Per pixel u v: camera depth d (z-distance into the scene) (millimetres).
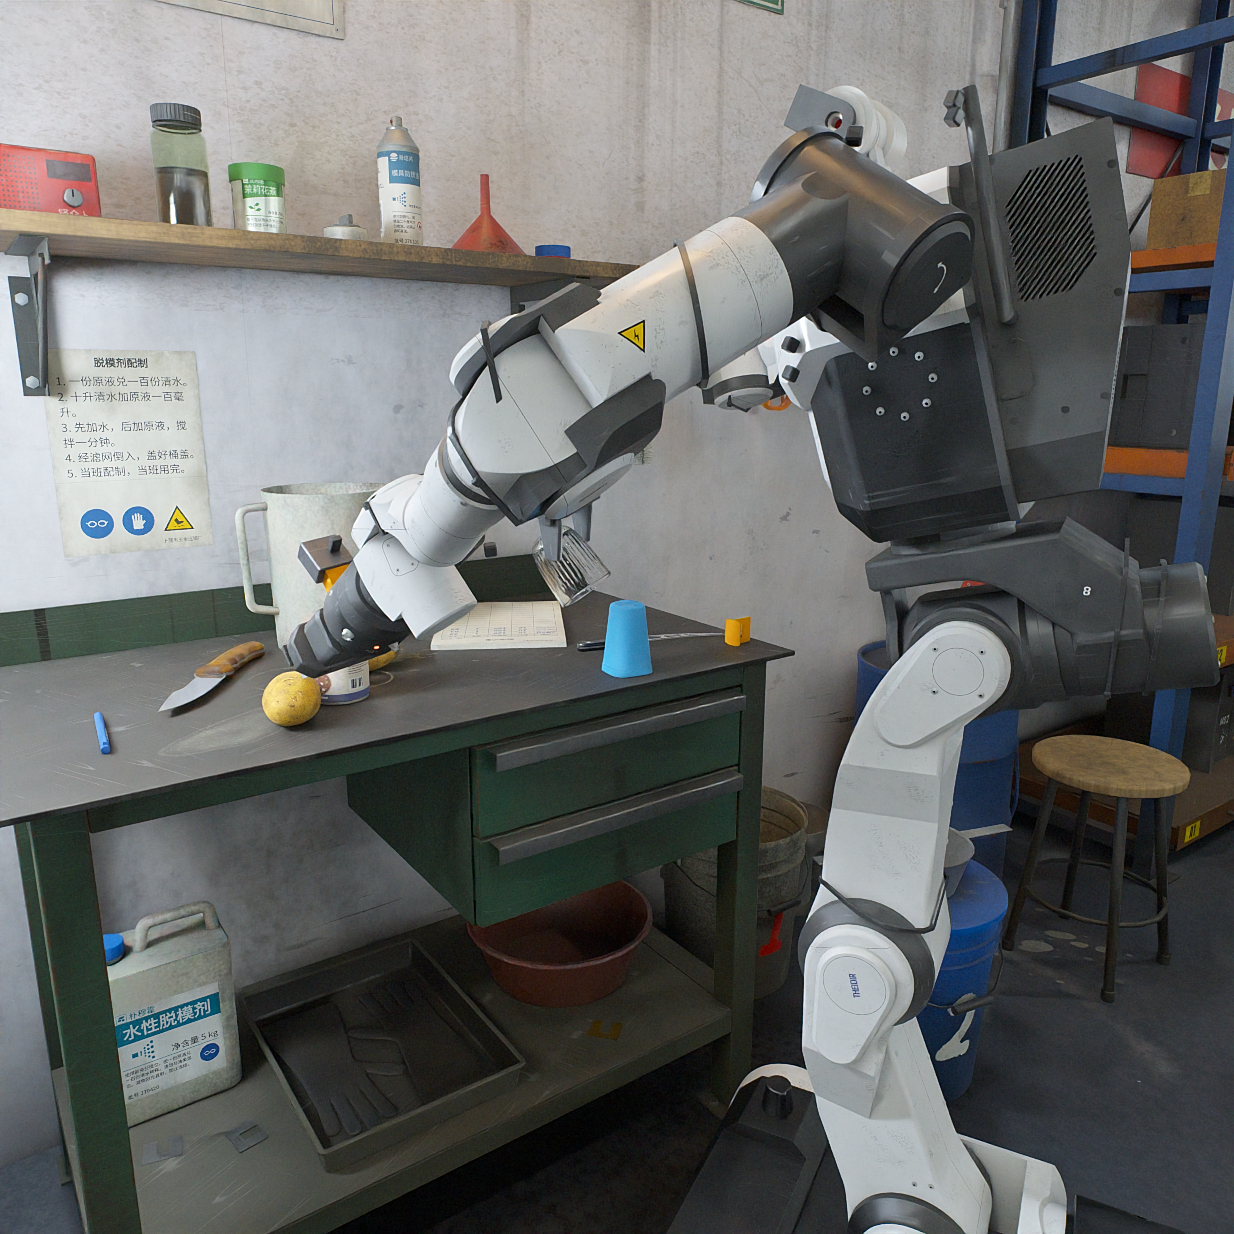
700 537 2162
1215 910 2331
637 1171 1553
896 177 700
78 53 1341
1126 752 2080
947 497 862
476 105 1681
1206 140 2978
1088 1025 1911
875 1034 1008
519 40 1704
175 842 1621
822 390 885
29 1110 1566
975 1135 1630
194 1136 1358
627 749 1393
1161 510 2815
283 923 1760
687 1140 1617
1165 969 2095
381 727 1171
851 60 2154
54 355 1391
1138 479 2360
